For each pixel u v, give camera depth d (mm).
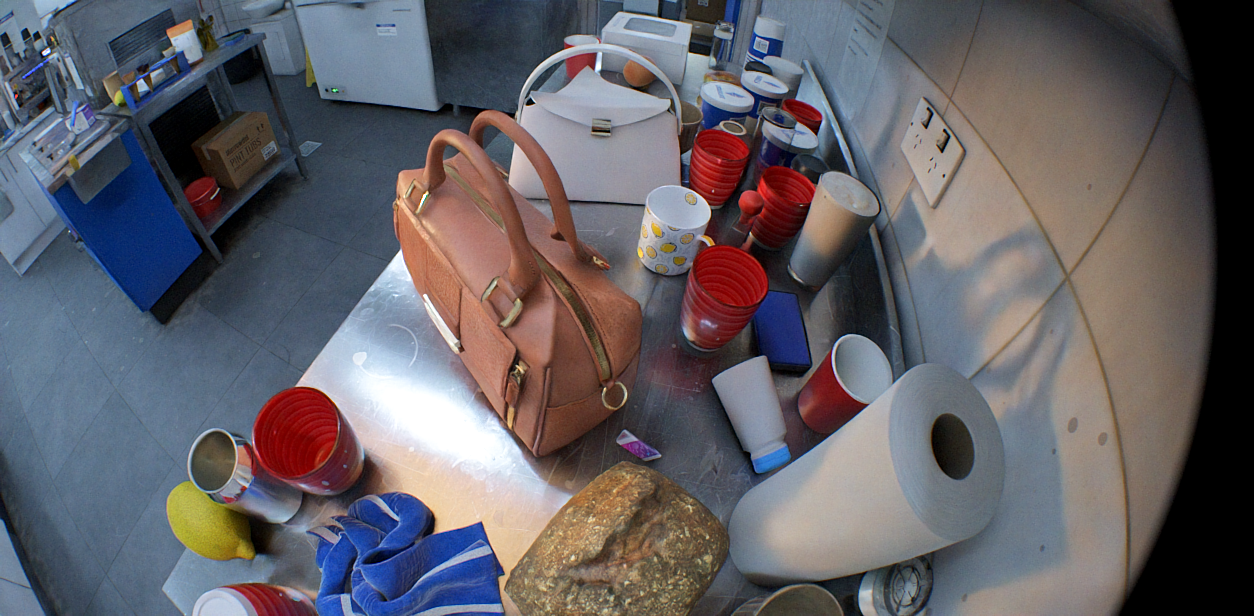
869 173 537
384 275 552
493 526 336
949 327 273
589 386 301
